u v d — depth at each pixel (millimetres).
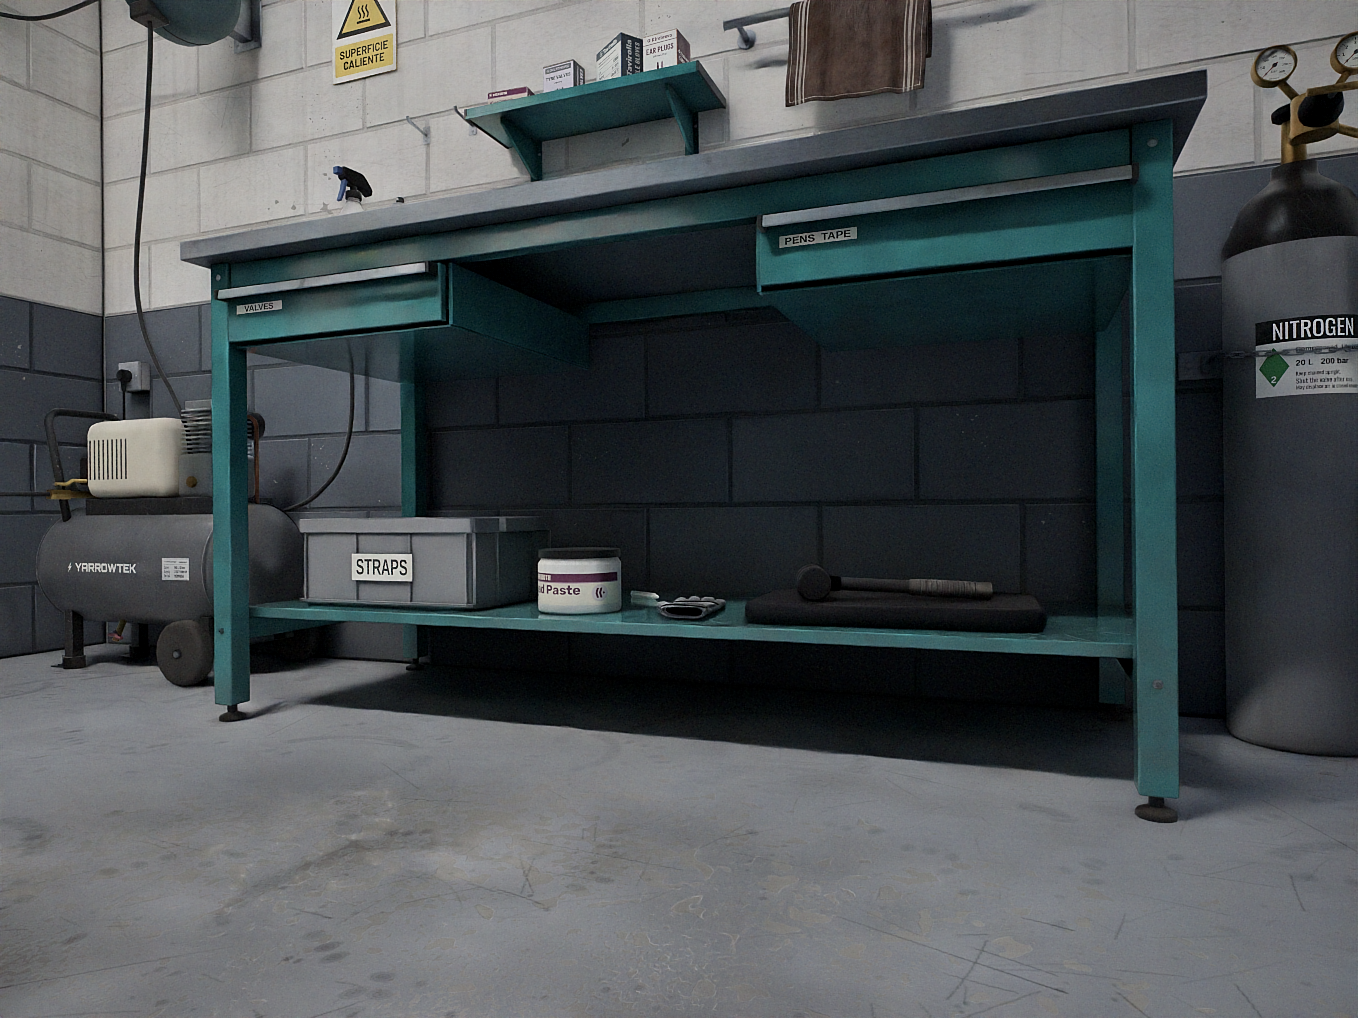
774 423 1884
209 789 1230
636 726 1566
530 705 1744
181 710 1729
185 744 1473
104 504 2185
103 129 2656
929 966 737
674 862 960
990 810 1115
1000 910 838
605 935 796
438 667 2182
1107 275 1185
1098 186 1090
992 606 1283
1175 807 1119
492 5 2143
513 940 789
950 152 1160
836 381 1834
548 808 1138
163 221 2560
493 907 855
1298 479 1346
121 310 2625
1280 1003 677
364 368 1887
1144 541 1071
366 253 1515
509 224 1409
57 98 2529
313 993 705
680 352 1963
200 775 1297
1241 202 1566
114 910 856
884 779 1246
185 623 1960
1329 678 1331
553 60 2080
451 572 1577
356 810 1138
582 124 1996
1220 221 1578
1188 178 1596
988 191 1114
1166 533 1062
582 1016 669
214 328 1640
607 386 2030
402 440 2148
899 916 828
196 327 2513
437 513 2206
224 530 1632
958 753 1374
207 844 1025
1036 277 1191
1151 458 1068
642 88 1828
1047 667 1685
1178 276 1602
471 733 1528
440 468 2202
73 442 2564
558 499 2079
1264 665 1381
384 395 2266
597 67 1951
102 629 2640
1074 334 1667
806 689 1863
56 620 2514
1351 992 692
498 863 962
